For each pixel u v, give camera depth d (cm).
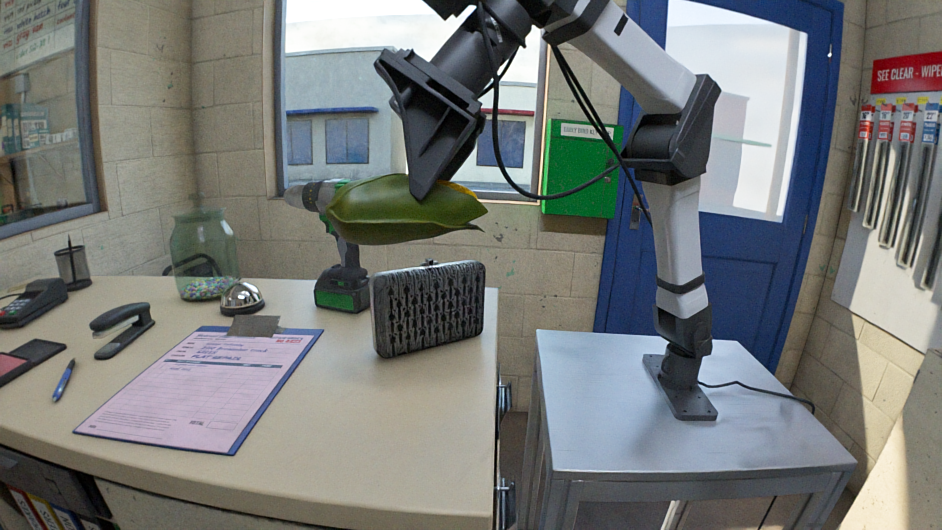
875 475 102.7
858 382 155.0
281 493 33.1
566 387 65.5
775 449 51.3
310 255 177.9
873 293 147.1
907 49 114.1
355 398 48.0
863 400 150.8
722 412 60.0
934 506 78.6
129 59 109.1
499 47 34.6
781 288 183.4
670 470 47.9
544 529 51.8
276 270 180.3
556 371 70.2
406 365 56.2
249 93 150.6
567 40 39.4
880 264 142.9
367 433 42.1
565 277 182.1
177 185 150.6
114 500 35.5
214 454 36.1
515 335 192.4
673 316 60.3
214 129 155.5
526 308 187.5
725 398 63.8
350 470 36.8
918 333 122.3
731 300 186.3
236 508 33.9
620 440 53.4
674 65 42.2
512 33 33.9
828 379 175.1
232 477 33.8
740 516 143.9
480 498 35.0
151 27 115.0
